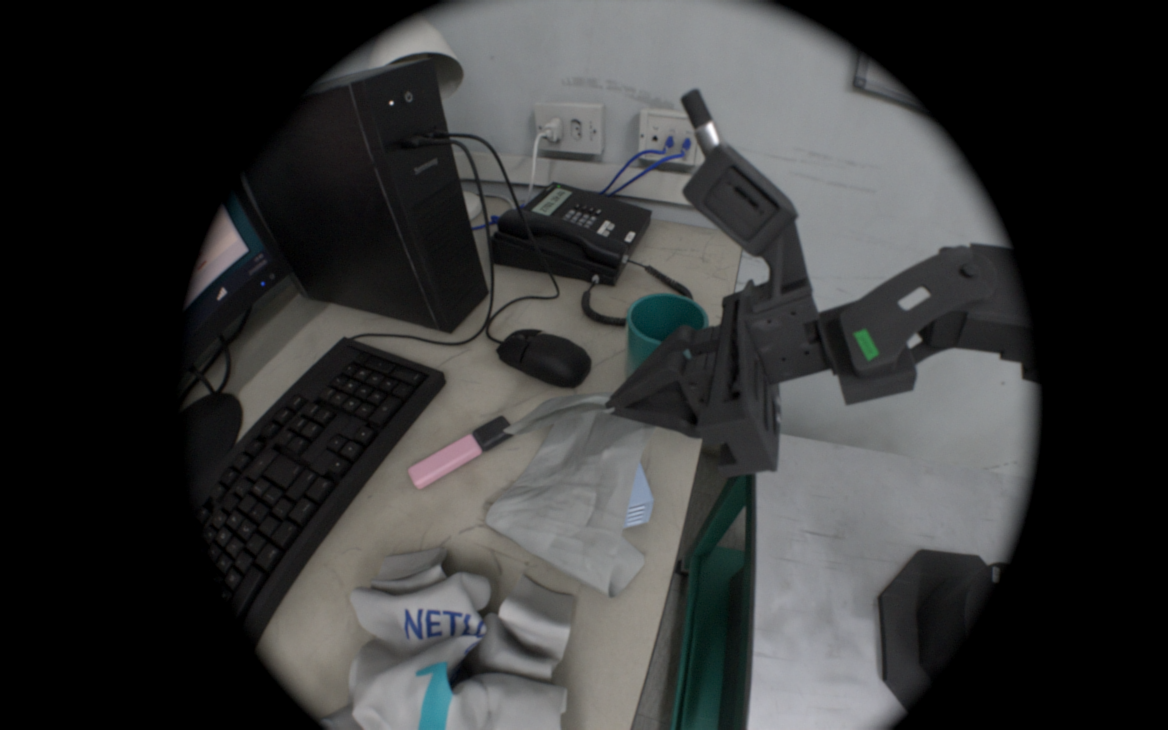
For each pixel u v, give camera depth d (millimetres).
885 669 309
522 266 570
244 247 361
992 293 136
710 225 685
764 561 388
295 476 320
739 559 801
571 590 291
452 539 316
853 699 300
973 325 145
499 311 508
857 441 966
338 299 510
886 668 308
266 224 438
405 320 490
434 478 345
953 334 164
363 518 325
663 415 240
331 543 309
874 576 373
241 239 355
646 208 701
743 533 1056
